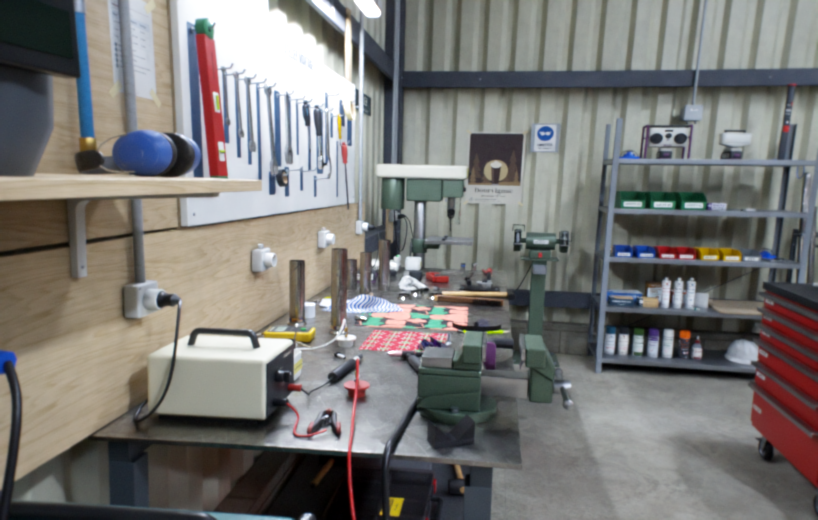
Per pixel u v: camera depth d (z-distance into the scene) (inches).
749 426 139.17
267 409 49.84
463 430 47.32
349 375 62.64
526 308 194.28
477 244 192.72
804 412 103.18
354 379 56.22
